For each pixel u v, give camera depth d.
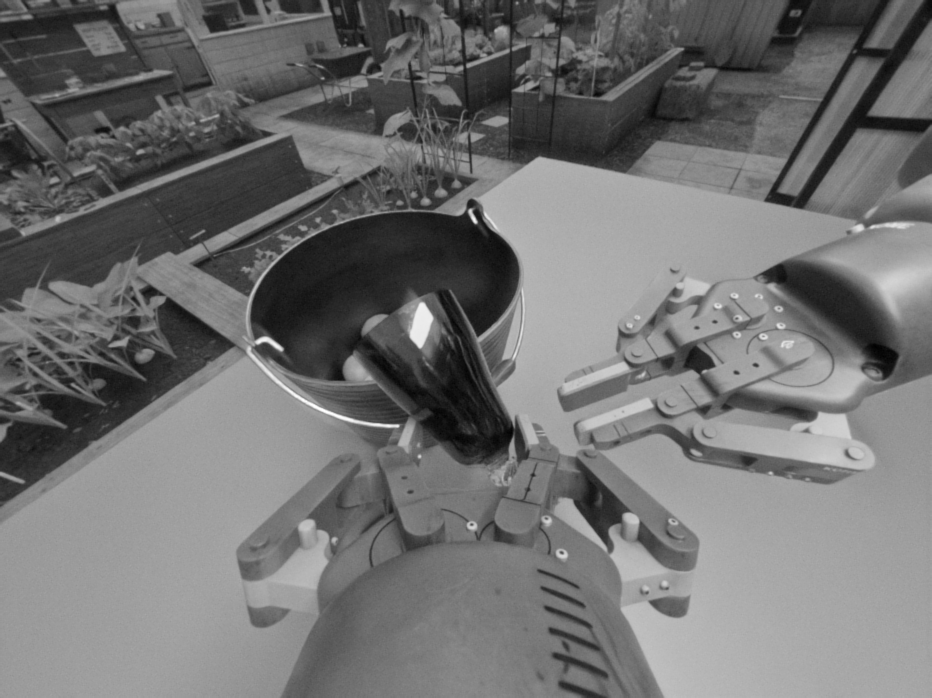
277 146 2.867
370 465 0.151
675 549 0.097
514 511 0.102
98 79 3.465
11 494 0.981
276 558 0.099
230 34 5.167
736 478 0.455
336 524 0.130
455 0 9.904
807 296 0.165
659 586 0.099
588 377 0.180
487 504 0.119
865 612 0.358
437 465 0.494
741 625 0.358
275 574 0.099
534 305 0.703
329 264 0.524
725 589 0.379
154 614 0.397
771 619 0.360
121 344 1.108
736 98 4.363
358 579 0.068
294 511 0.115
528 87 3.411
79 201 2.359
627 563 0.102
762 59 5.605
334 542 0.127
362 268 0.561
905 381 0.149
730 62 5.206
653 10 3.362
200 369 1.252
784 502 0.432
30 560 0.444
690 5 5.067
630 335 0.187
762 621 0.359
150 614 0.398
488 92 4.710
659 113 3.992
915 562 0.383
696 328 0.173
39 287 2.106
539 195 1.017
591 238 0.850
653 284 0.199
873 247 0.149
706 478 0.458
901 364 0.140
